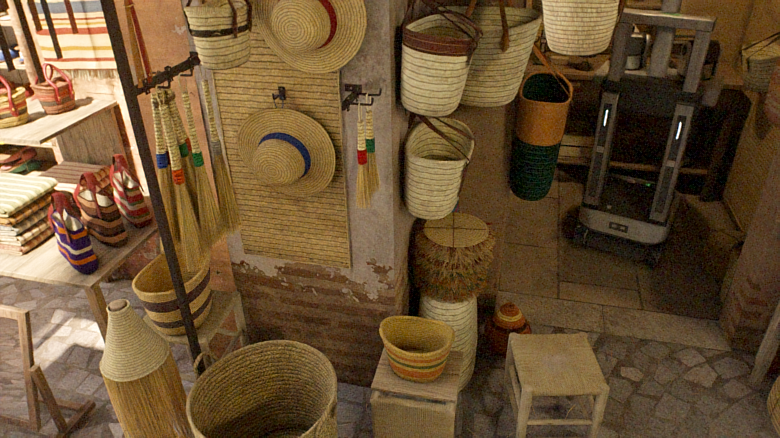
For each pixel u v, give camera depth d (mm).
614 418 2239
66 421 2268
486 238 2133
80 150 2655
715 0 3564
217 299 2240
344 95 1766
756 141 3234
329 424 1780
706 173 3681
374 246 2022
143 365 1788
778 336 2210
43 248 2242
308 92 1777
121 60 1435
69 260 2074
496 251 2614
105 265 2132
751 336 2506
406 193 1933
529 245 3316
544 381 1958
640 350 2563
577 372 1990
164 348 1871
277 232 2090
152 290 2088
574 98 3584
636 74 2849
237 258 2223
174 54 1837
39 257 2186
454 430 2168
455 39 1556
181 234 1831
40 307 2902
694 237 3355
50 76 2368
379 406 1989
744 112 3484
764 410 2249
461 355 2123
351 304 2196
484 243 2113
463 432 2201
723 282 2807
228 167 1995
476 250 2075
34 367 2021
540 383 1952
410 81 1664
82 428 2242
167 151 1734
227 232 1971
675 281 2992
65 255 2124
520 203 3748
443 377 2030
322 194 1956
